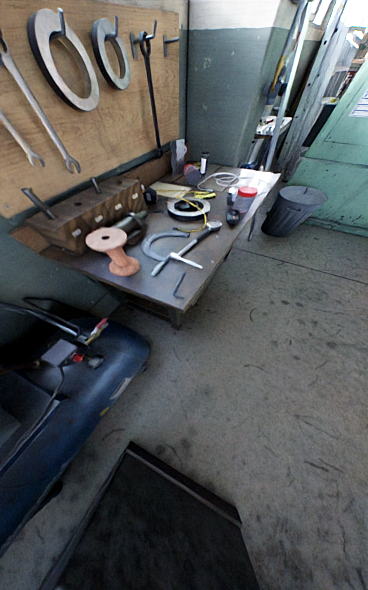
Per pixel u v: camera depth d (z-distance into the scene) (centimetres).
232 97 72.7
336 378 105.9
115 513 53.2
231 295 141.9
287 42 59.3
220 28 59.1
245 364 111.0
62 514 75.7
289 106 263.1
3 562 68.7
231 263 162.9
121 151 64.6
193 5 57.3
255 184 81.0
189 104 80.4
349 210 171.8
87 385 57.4
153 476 74.0
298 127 211.9
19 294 62.8
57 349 49.1
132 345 69.9
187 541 54.5
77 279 83.4
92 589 36.7
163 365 110.9
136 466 75.2
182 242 57.5
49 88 40.3
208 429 92.2
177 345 118.3
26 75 36.4
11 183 43.6
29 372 56.7
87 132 51.8
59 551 70.1
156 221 64.5
